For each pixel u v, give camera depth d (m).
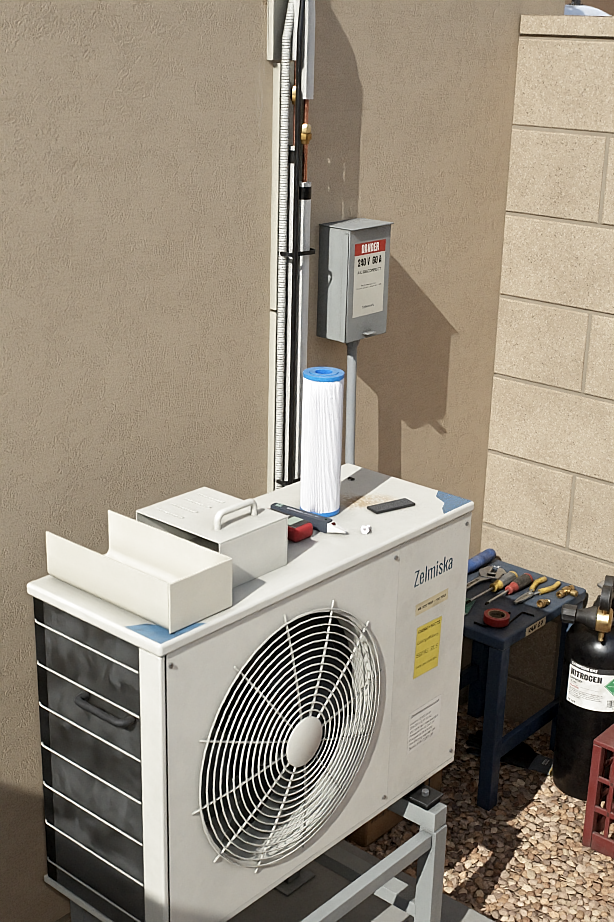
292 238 2.459
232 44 2.265
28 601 2.209
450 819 2.996
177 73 2.183
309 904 2.624
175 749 1.808
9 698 2.229
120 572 1.796
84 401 2.199
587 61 2.844
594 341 2.998
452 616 2.319
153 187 2.203
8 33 1.912
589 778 2.857
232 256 2.393
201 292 2.353
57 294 2.099
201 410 2.428
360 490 2.312
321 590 1.988
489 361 3.184
